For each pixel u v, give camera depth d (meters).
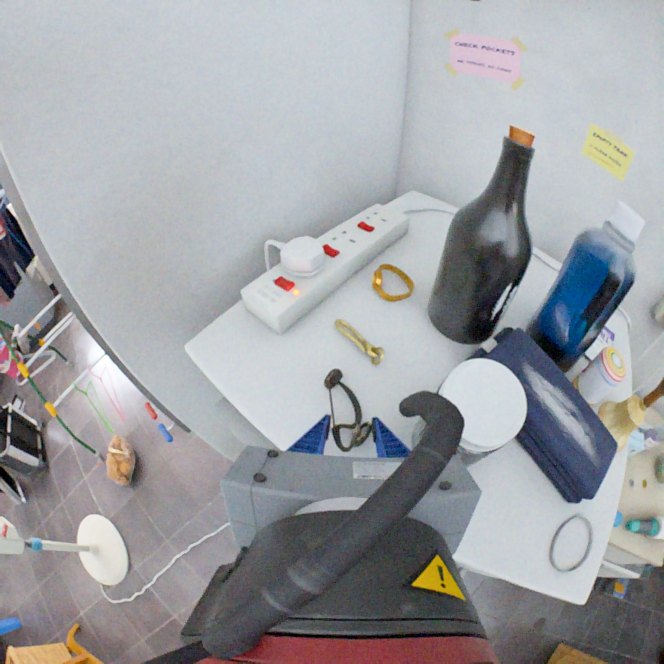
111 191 0.190
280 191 0.400
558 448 0.191
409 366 0.309
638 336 0.397
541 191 0.437
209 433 0.545
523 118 0.357
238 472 0.111
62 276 0.178
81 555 0.508
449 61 0.358
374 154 0.529
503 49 0.268
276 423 0.263
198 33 0.140
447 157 0.537
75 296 0.202
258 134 0.305
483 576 0.696
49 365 1.264
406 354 0.320
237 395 0.280
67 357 1.341
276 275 0.352
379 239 0.410
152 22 0.096
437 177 0.589
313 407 0.276
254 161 0.329
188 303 0.365
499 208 0.219
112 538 0.650
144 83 0.143
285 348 0.322
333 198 0.510
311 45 0.251
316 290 0.344
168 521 0.832
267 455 0.132
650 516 0.210
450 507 0.099
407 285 0.391
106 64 0.096
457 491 0.102
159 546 0.728
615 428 0.208
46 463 0.778
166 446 1.092
